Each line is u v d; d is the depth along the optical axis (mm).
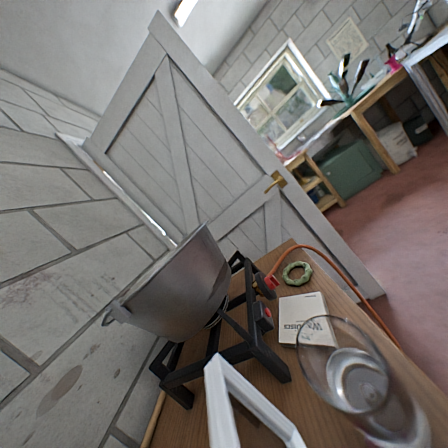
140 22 1041
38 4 721
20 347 304
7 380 273
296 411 197
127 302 220
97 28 918
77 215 578
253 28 1776
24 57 810
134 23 1023
